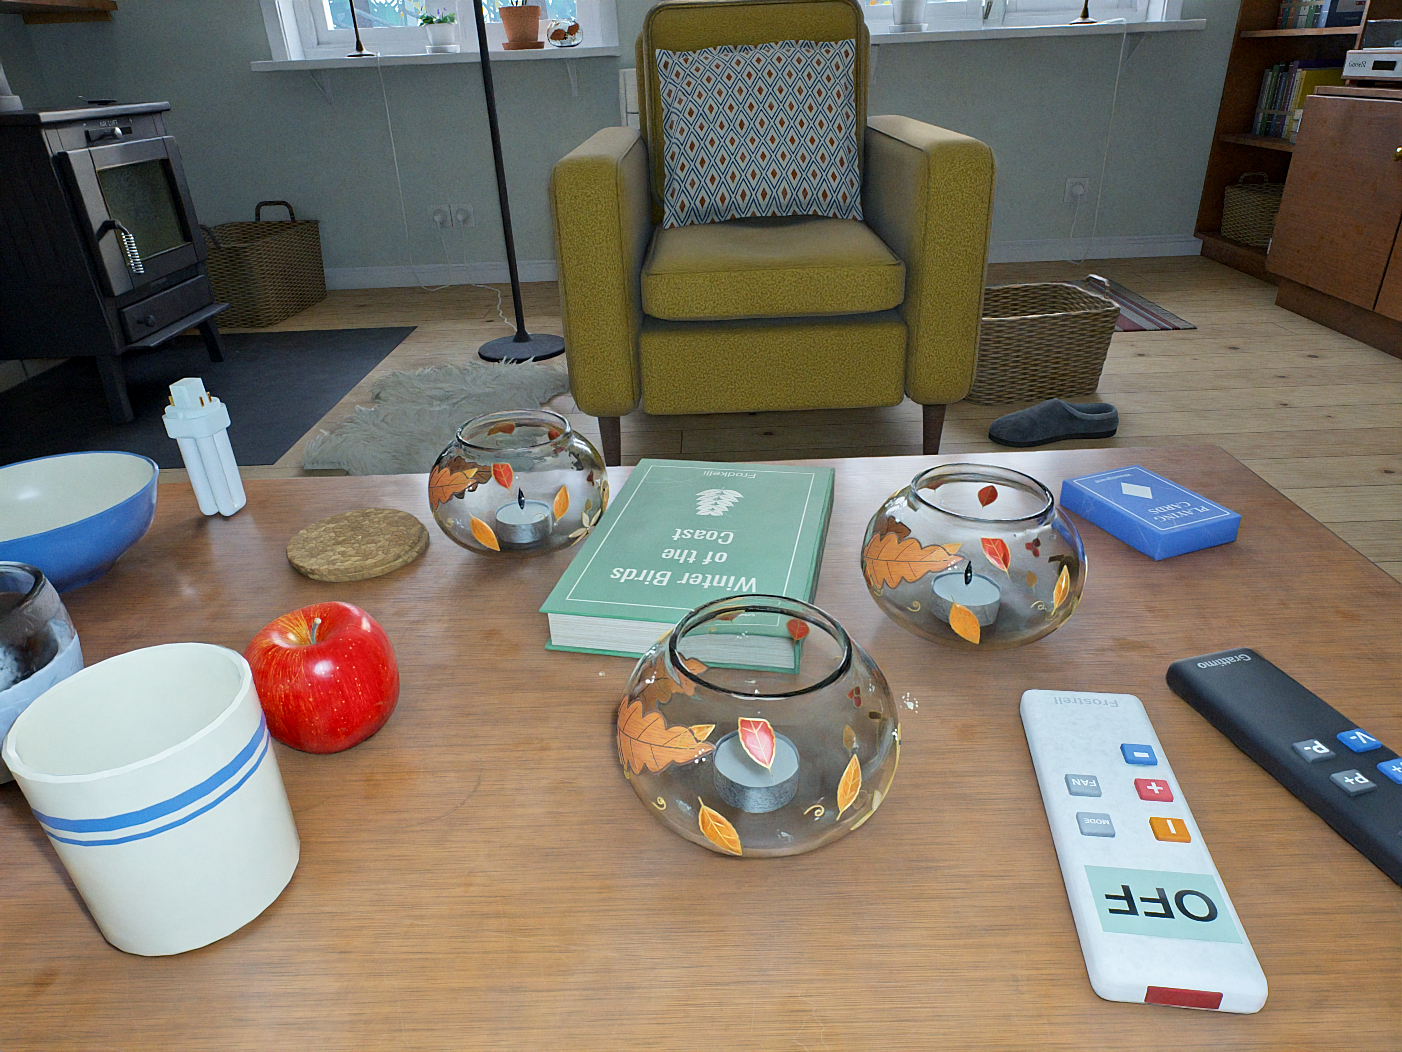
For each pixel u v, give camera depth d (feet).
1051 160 10.802
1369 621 1.677
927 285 5.271
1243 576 1.832
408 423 6.721
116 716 1.207
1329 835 1.237
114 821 1.018
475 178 10.895
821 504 1.998
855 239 5.457
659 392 5.618
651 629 1.639
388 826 1.320
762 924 1.147
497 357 8.369
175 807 1.043
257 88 10.446
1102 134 10.670
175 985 1.103
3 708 1.339
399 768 1.429
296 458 6.504
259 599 1.905
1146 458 2.361
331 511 2.272
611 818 1.317
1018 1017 1.024
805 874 1.214
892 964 1.090
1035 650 1.638
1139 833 1.182
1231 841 1.235
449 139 10.696
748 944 1.122
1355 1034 0.992
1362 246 7.578
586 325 5.359
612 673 1.627
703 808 1.122
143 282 7.304
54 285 6.831
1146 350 7.944
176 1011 1.072
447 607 1.848
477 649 1.711
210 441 2.172
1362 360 7.479
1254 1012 1.007
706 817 1.127
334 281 11.413
